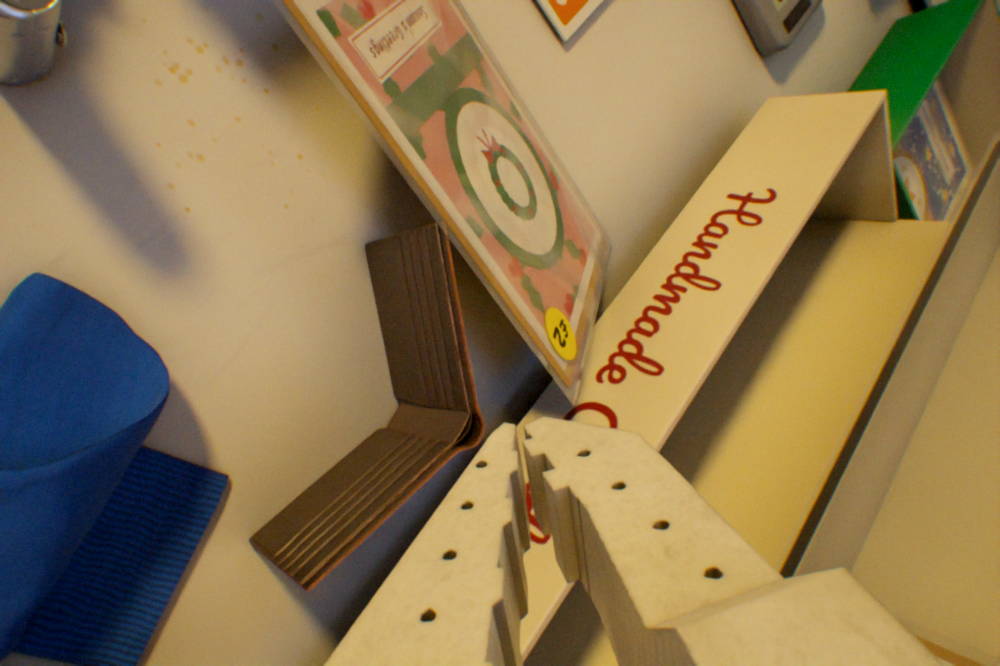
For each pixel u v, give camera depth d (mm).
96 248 220
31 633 208
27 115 210
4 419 195
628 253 353
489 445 112
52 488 185
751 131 364
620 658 91
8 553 185
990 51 485
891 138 392
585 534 96
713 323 277
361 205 271
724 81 397
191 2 236
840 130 332
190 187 236
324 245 262
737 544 81
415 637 77
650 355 280
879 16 496
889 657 55
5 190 207
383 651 76
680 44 376
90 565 216
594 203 340
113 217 223
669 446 343
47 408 201
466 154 248
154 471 227
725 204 329
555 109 326
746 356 363
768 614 60
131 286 225
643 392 267
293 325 256
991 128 521
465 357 230
